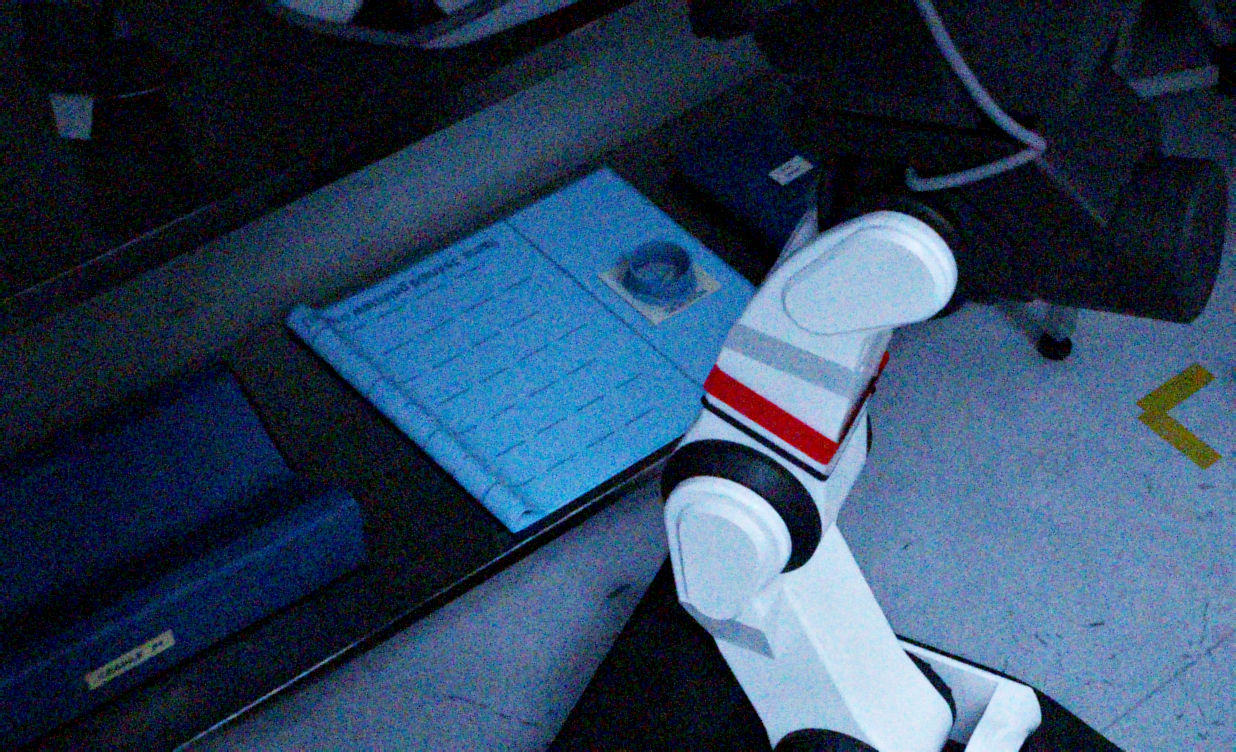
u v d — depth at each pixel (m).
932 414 2.920
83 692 2.202
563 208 2.706
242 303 2.533
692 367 2.577
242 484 2.369
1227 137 3.291
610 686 2.380
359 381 2.491
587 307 2.615
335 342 2.511
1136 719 2.666
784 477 1.922
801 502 1.934
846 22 1.499
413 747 2.547
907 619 2.721
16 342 2.349
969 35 1.488
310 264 2.568
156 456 2.332
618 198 2.726
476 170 2.662
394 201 2.599
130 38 1.861
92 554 2.294
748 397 1.876
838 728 2.170
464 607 2.667
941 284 1.667
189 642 2.258
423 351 2.550
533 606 2.678
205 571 2.222
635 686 2.383
